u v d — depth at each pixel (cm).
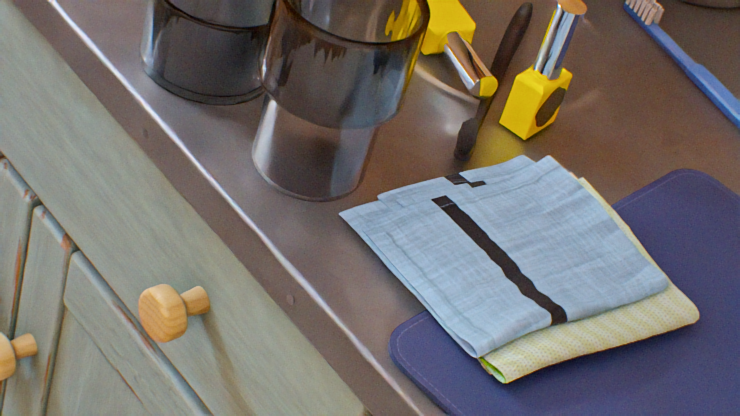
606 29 111.4
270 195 91.2
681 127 105.0
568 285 88.6
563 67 98.2
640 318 88.2
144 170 100.4
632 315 88.4
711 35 113.8
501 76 102.6
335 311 85.7
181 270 100.1
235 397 99.2
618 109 104.9
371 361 83.9
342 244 89.6
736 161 103.7
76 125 105.4
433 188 93.9
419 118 99.4
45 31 100.8
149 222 101.6
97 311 110.1
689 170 101.0
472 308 86.2
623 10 113.6
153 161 95.2
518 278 88.1
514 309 85.8
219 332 98.6
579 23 95.9
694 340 89.8
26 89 109.4
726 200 99.7
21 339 118.4
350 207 92.0
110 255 106.6
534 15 110.6
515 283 87.8
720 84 108.3
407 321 85.7
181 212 98.3
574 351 85.0
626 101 105.7
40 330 117.6
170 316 96.0
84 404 116.5
